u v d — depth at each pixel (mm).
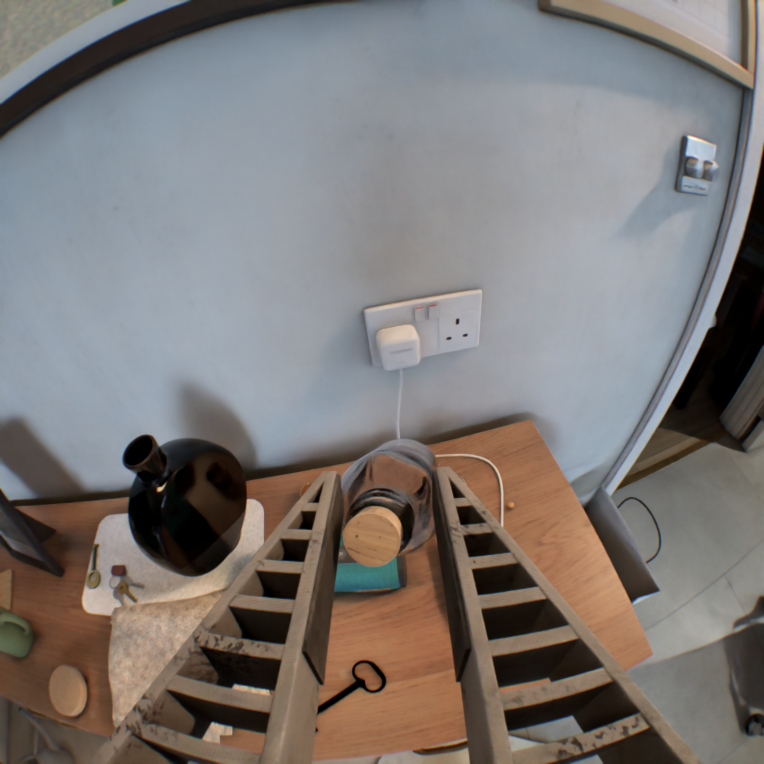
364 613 372
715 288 464
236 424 485
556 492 463
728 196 355
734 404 1157
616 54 231
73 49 141
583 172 330
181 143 246
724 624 641
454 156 307
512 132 295
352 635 351
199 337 384
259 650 51
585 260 412
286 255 346
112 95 193
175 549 322
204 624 54
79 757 438
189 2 148
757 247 1623
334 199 318
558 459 744
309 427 516
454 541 78
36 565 385
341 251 355
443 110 274
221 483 406
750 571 729
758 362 990
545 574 377
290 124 261
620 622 306
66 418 410
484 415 577
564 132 297
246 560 431
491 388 537
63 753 409
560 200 352
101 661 295
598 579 355
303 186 303
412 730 258
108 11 131
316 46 216
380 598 385
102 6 124
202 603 356
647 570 598
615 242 399
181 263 323
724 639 603
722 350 1627
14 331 302
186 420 462
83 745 482
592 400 621
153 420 450
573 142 305
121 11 136
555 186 340
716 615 677
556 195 347
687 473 1115
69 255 276
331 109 259
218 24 182
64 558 416
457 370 498
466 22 214
